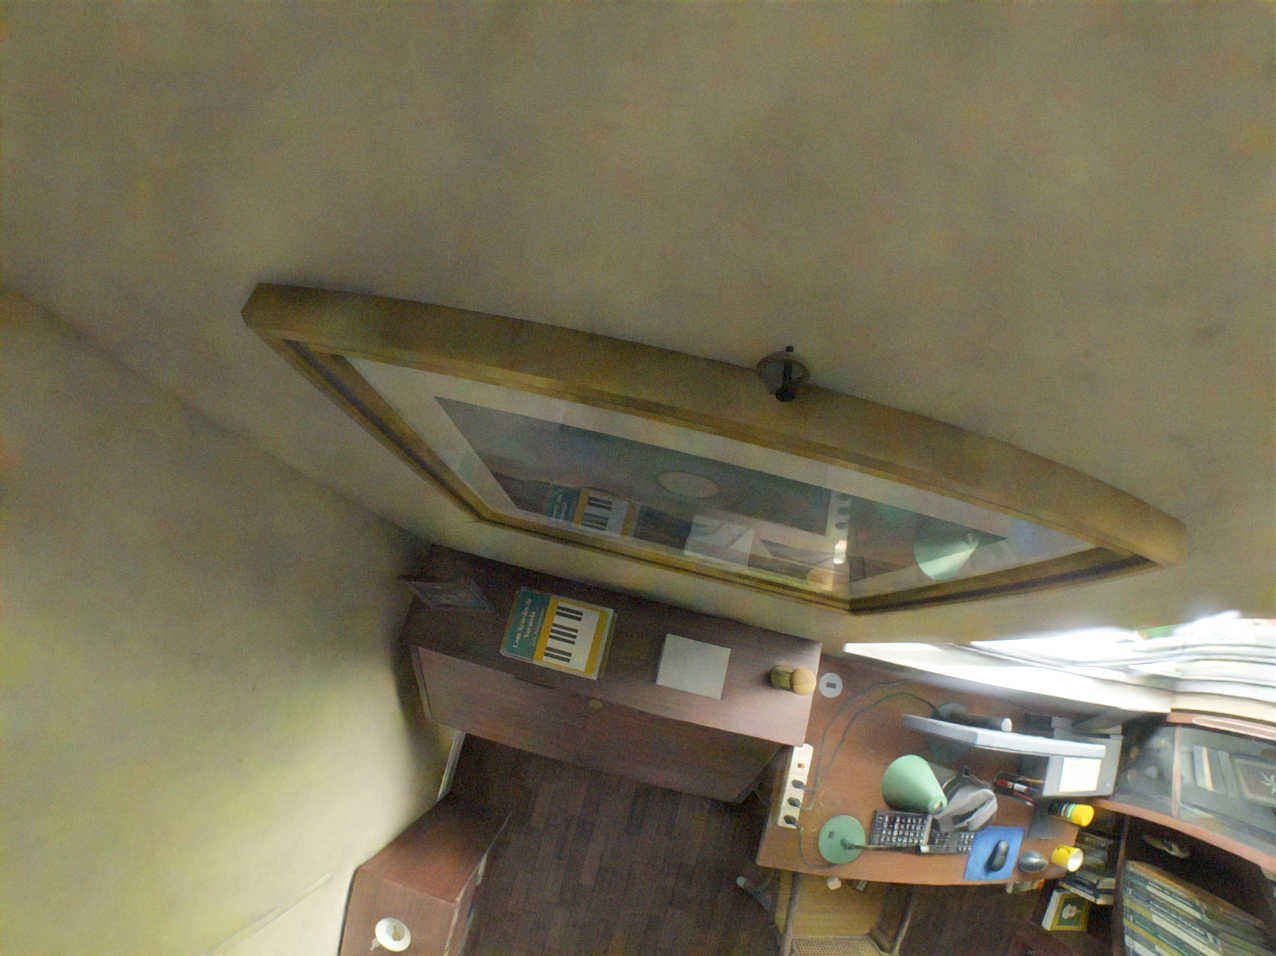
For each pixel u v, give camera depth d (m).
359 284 0.186
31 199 0.142
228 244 0.169
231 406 0.424
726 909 1.760
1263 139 0.055
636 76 0.086
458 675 1.071
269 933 0.727
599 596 1.025
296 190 0.135
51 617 0.318
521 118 0.102
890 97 0.074
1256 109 0.053
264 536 0.644
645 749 1.102
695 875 1.801
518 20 0.076
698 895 1.778
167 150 0.112
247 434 0.532
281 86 0.093
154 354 0.322
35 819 0.303
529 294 0.171
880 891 1.380
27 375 0.258
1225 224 0.063
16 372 0.250
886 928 1.707
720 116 0.091
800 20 0.064
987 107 0.065
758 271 0.134
